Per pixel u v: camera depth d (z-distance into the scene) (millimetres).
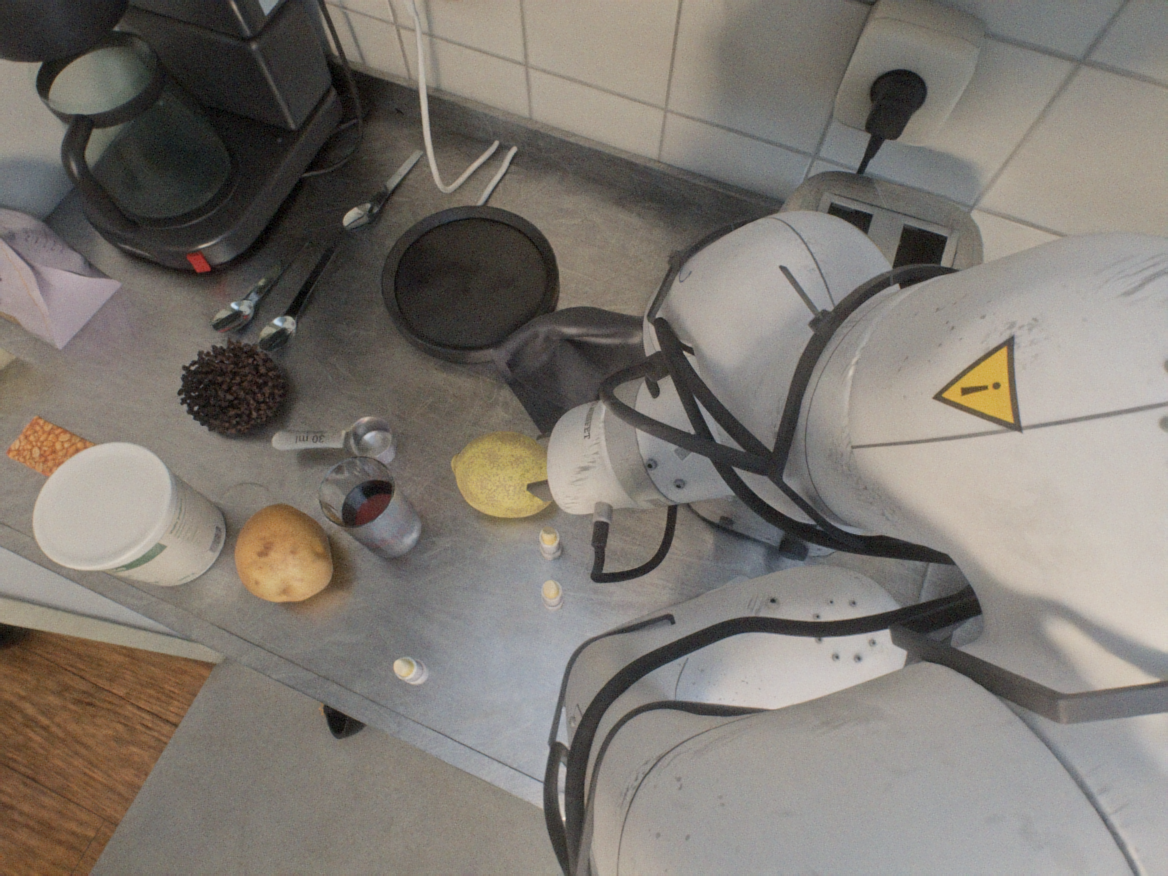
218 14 638
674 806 148
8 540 625
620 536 633
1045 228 628
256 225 736
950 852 124
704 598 354
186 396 657
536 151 789
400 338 710
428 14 698
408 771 1373
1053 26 489
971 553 159
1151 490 127
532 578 618
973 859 123
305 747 1389
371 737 1396
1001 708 143
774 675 318
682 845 140
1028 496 139
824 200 531
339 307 724
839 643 323
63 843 1323
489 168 796
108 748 1386
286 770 1373
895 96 507
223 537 624
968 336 147
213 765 1375
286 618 603
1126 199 575
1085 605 137
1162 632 129
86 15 527
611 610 608
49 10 505
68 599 1004
